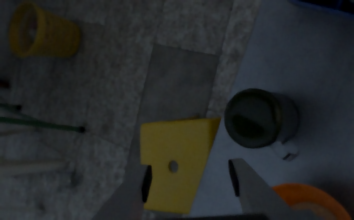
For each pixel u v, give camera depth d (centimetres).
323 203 53.3
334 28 56.9
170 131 103.0
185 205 98.2
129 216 15.1
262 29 64.0
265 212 13.4
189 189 98.0
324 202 52.7
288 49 61.0
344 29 56.0
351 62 55.1
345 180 54.5
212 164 68.2
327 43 57.3
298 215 13.0
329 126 56.4
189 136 99.1
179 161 100.5
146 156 107.7
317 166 57.0
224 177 66.6
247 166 19.8
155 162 105.6
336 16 56.8
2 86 210.3
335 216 53.3
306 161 58.1
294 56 60.3
